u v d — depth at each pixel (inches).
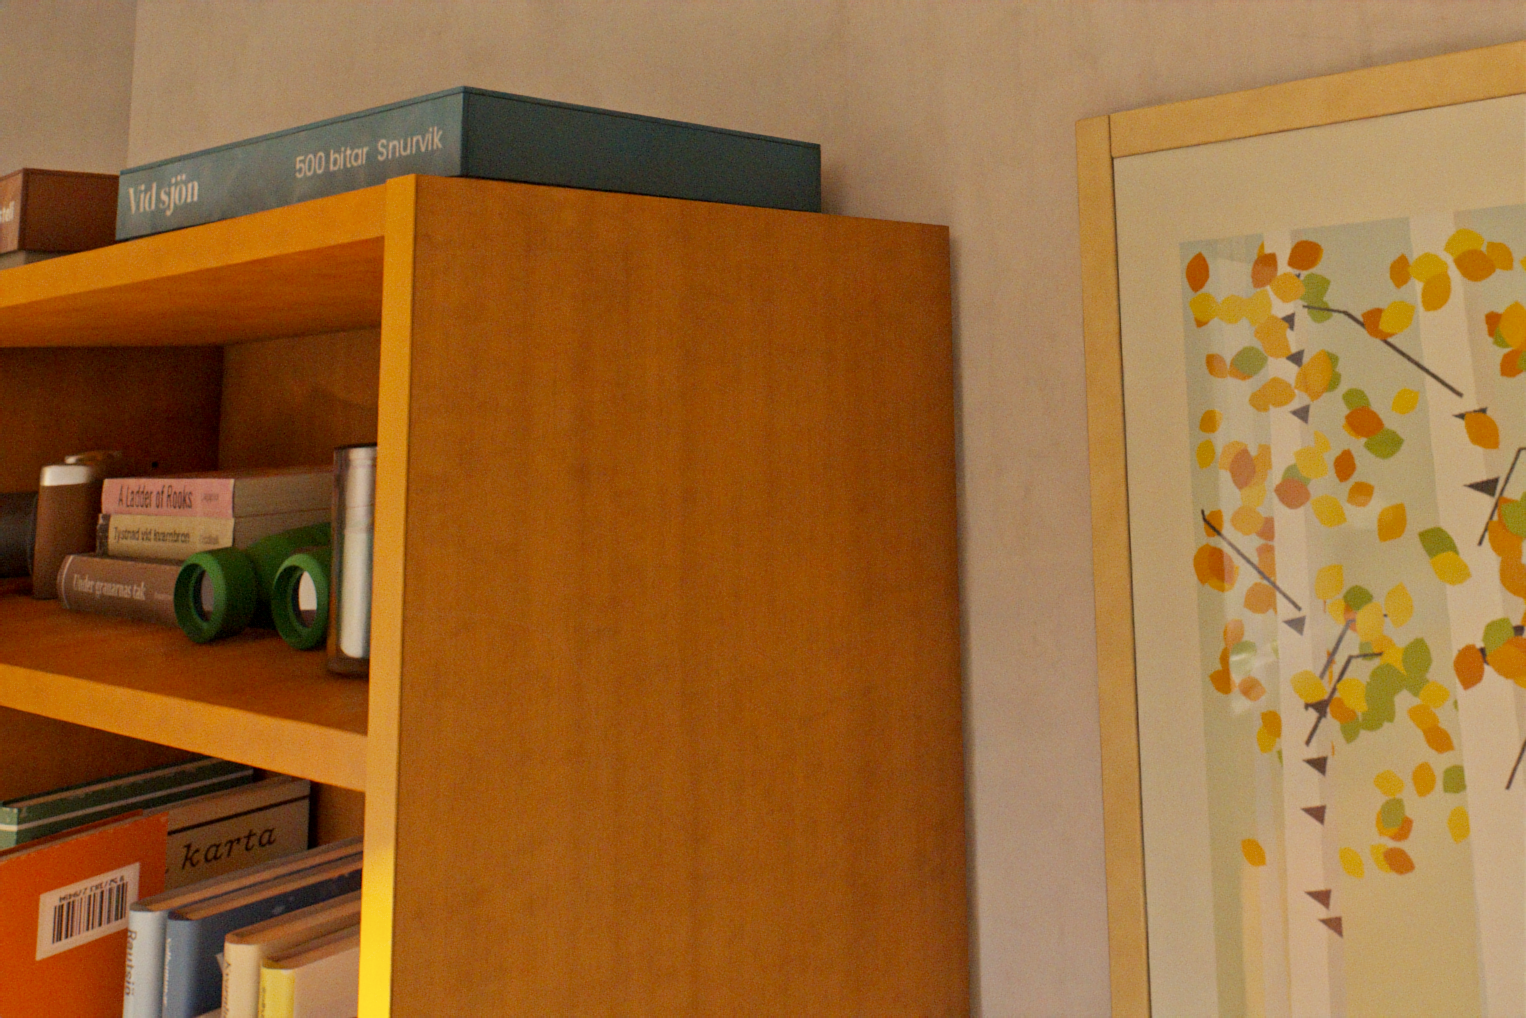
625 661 20.66
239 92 47.44
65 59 50.92
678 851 21.03
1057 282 26.79
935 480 26.72
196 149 48.92
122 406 42.08
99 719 23.21
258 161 25.93
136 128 52.00
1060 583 26.07
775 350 23.78
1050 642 26.07
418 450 18.46
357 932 27.20
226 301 28.56
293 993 25.18
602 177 24.71
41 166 49.92
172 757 42.07
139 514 32.62
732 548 22.54
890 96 29.83
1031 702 26.19
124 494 33.15
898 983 24.40
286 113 45.36
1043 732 25.97
